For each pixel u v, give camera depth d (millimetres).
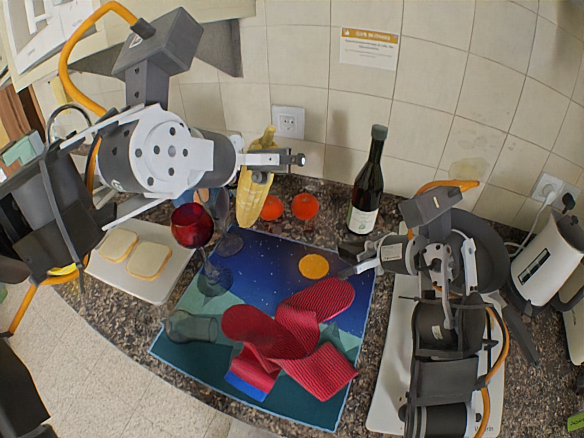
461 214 545
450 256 253
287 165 252
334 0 402
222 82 629
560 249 314
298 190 757
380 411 328
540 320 383
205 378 388
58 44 233
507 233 568
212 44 472
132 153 135
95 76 747
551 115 336
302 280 538
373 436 302
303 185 752
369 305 486
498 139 448
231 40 528
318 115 606
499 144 454
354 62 482
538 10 210
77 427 785
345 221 660
